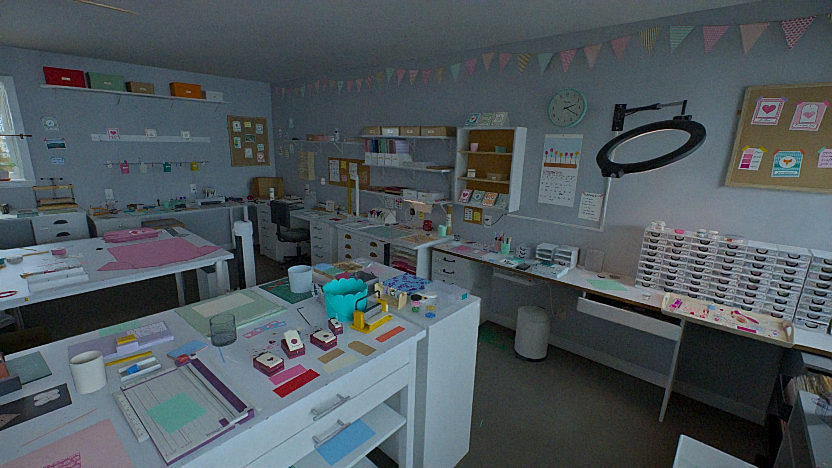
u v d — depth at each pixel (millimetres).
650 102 2364
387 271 2103
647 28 2313
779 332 1851
